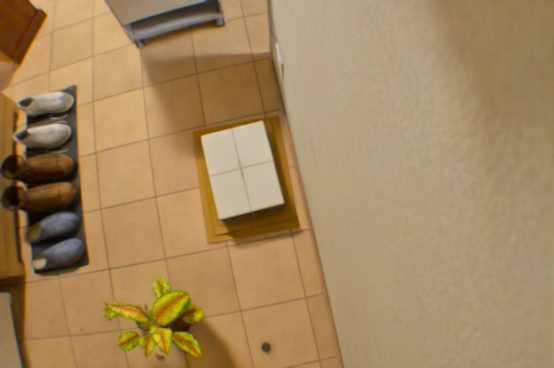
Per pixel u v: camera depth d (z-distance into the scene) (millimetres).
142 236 1392
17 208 1239
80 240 1371
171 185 1433
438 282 302
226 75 1529
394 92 319
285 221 1388
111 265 1369
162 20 1470
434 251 302
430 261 314
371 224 503
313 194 1112
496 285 207
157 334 919
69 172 1407
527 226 168
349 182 588
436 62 230
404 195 352
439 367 323
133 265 1370
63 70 1563
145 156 1460
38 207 1314
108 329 1315
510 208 182
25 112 1465
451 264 271
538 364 163
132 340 1034
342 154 595
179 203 1417
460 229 247
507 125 170
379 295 530
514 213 178
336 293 1043
